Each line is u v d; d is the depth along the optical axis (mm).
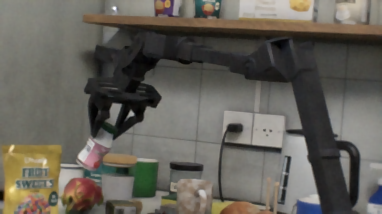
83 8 2231
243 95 2131
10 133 1987
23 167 1540
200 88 2186
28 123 2049
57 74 2145
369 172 1985
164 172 2232
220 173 2045
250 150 2122
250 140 2099
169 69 2227
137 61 1417
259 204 2119
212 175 2169
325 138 1105
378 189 1889
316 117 1108
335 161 1102
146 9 2269
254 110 2115
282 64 1132
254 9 1987
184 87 2207
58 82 2152
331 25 1815
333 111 2025
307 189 1776
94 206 1884
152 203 1993
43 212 1570
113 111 2305
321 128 1107
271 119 2074
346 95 2011
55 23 2118
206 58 1269
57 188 1600
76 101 2237
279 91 2088
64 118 2192
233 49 2144
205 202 1666
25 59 2016
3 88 1948
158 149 2241
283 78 1196
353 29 1793
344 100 2013
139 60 1418
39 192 1563
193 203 1699
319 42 2042
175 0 2081
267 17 1975
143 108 1485
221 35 2168
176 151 2217
